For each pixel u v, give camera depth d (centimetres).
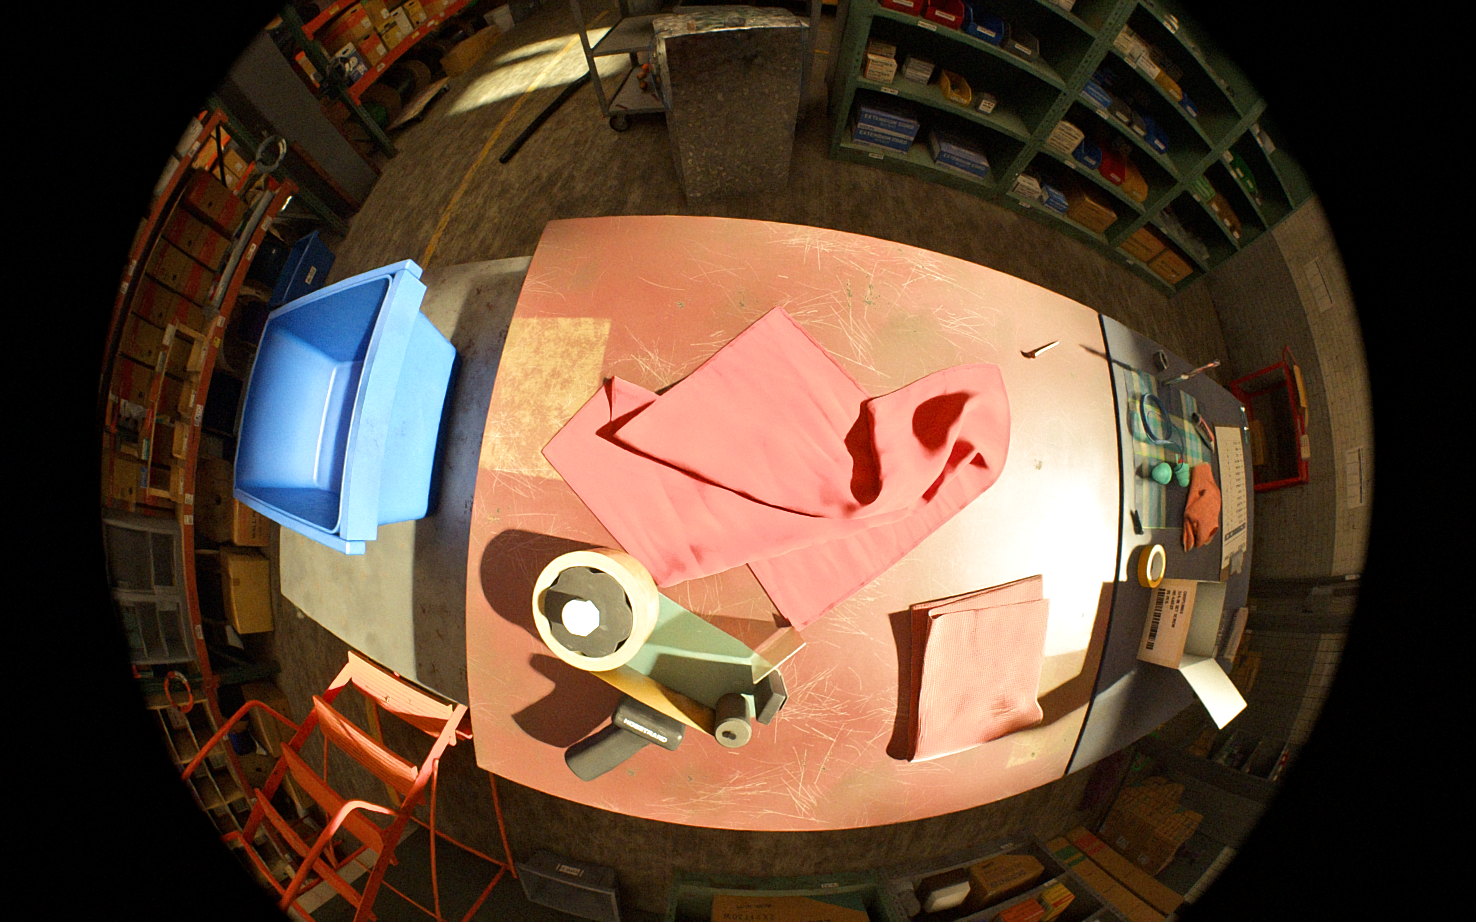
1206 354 146.6
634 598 28.6
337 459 47.5
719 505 34.6
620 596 28.3
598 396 36.6
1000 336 37.8
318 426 47.3
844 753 31.5
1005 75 99.8
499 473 35.6
